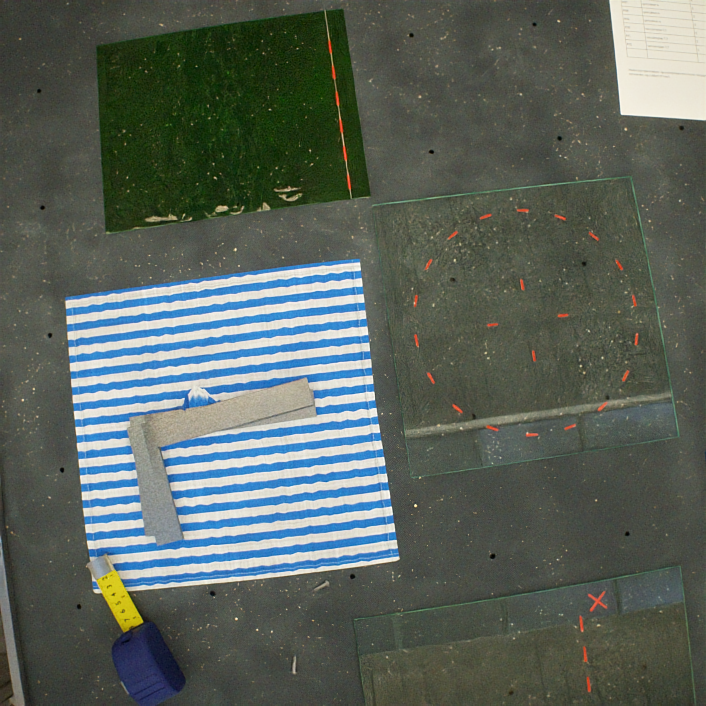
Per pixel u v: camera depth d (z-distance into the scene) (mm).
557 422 836
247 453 829
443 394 840
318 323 847
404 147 873
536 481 828
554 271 857
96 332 844
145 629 768
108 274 853
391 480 828
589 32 894
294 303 850
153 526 807
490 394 840
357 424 834
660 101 882
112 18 893
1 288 851
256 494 824
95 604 810
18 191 865
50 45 888
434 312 850
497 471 830
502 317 850
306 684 801
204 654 804
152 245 858
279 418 828
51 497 823
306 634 807
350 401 837
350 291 852
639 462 831
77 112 877
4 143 873
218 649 805
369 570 817
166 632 806
